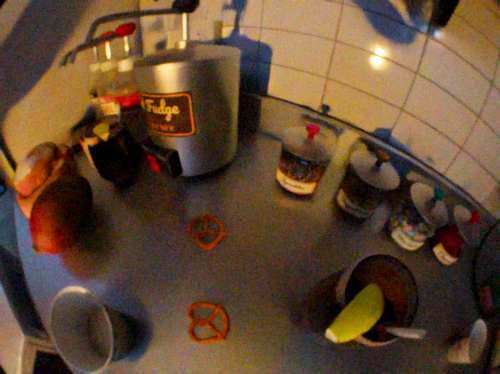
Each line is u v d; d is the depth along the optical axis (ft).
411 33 0.557
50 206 0.522
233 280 0.737
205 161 1.005
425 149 0.917
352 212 0.938
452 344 0.367
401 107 0.877
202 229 0.888
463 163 0.761
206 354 0.514
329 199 1.073
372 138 1.045
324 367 0.485
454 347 0.334
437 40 0.478
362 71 0.887
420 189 0.761
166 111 0.749
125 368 0.389
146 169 1.130
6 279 0.442
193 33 1.133
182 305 0.639
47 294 0.468
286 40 0.993
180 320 0.595
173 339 0.535
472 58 0.372
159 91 0.678
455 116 0.663
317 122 1.168
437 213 0.656
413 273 0.750
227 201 1.013
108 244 0.760
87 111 1.450
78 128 1.436
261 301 0.684
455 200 0.837
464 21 0.253
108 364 0.271
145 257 0.754
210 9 1.028
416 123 0.870
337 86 1.037
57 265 0.599
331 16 0.749
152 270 0.719
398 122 0.944
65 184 0.624
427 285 0.689
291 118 1.253
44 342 0.380
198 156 0.963
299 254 0.837
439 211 0.664
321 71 1.027
